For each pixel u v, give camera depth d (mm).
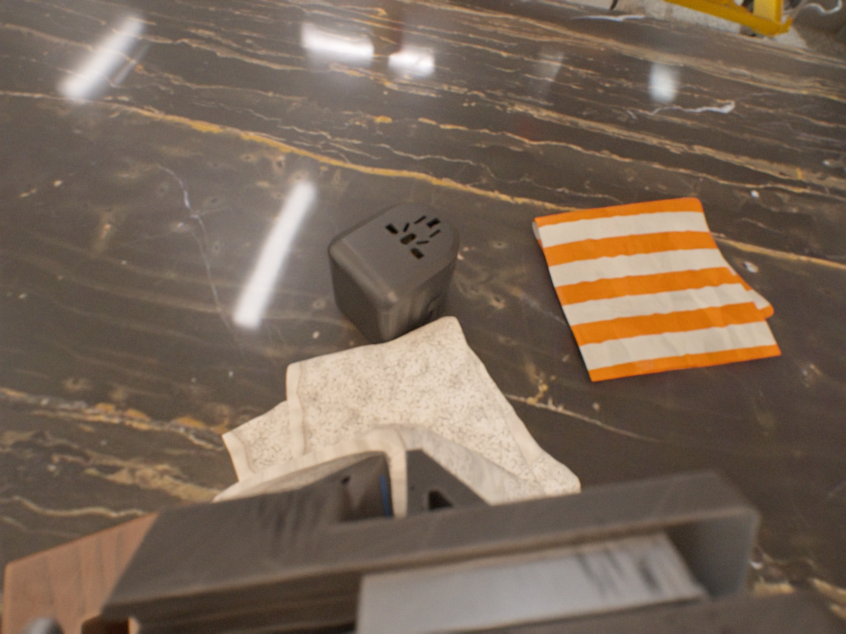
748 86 478
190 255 309
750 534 58
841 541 253
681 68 484
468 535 59
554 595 53
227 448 248
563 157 394
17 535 219
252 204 336
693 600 50
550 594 53
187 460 243
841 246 370
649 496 60
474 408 237
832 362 312
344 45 449
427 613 53
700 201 382
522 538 58
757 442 278
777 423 285
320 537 63
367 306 249
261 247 317
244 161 358
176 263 305
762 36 1883
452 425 236
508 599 53
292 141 374
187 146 360
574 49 483
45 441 242
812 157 426
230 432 244
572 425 273
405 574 58
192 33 436
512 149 394
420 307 261
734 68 493
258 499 72
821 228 379
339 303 290
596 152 402
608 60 479
